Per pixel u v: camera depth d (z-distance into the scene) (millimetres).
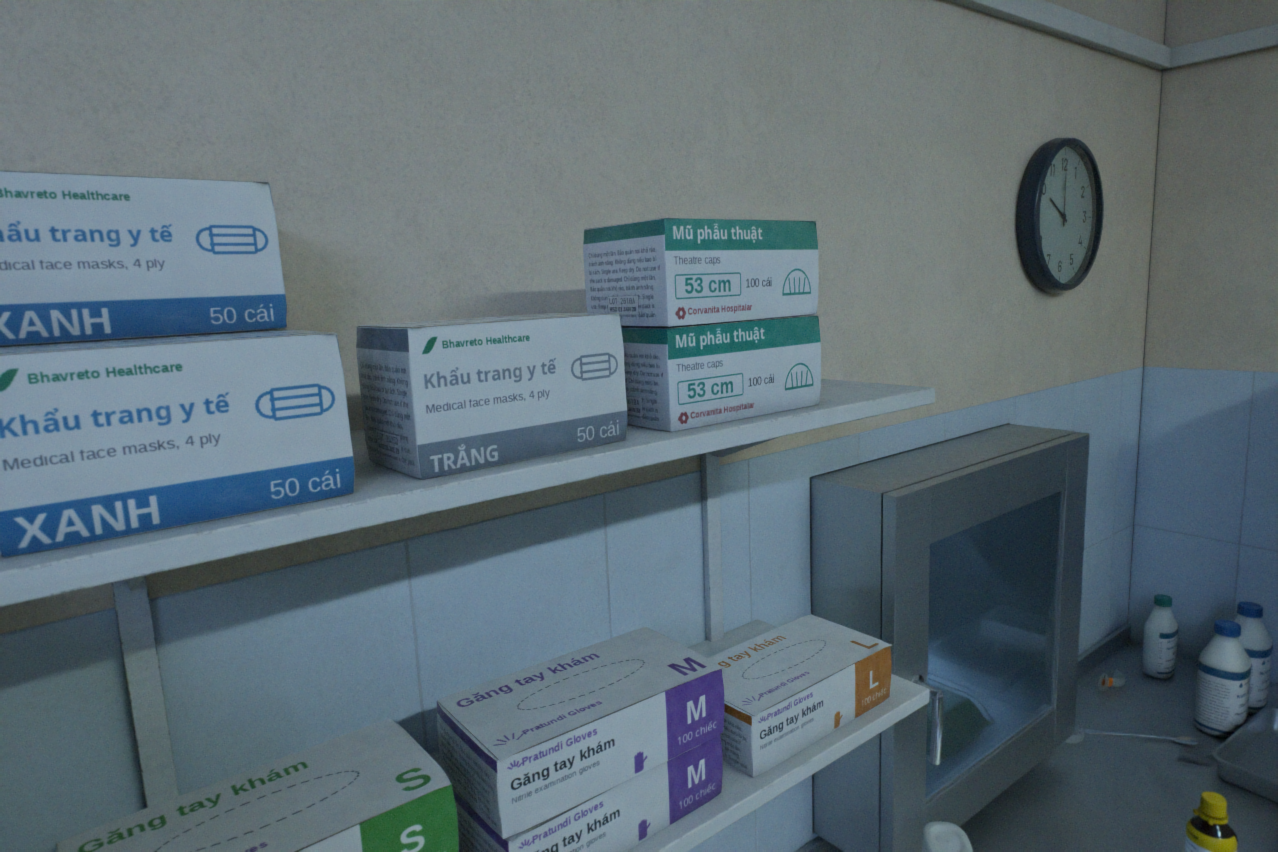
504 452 583
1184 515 1919
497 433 578
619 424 649
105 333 520
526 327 584
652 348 686
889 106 1232
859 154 1200
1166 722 1668
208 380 457
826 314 1192
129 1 629
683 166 992
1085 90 1617
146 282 530
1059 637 1460
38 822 648
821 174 1152
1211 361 1835
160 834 537
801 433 1185
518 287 868
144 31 637
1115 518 1937
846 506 1160
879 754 1176
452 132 803
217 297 557
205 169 673
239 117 685
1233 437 1820
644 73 941
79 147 619
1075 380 1728
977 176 1406
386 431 578
